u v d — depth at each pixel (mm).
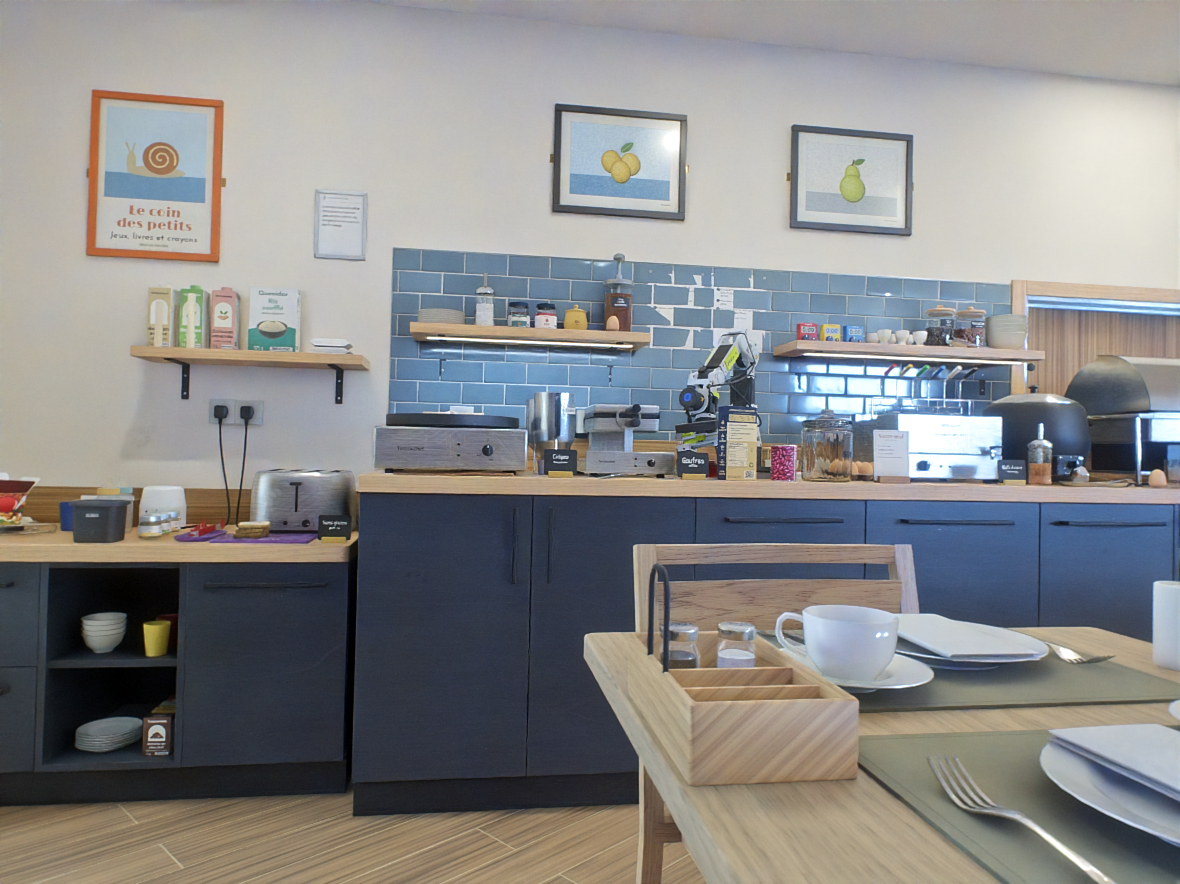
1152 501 2390
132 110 2667
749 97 3005
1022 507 2350
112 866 1825
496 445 2218
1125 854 444
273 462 2729
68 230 2643
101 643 2174
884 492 2261
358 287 2780
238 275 2721
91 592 2333
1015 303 3146
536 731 2126
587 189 2895
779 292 3007
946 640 842
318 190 2756
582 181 2893
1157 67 3133
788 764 540
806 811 497
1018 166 3170
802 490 2225
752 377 2579
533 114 2881
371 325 2785
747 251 2995
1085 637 1013
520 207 2869
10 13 2625
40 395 2623
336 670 2195
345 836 1990
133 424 2664
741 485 2198
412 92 2818
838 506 2263
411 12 2821
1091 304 3234
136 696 2584
